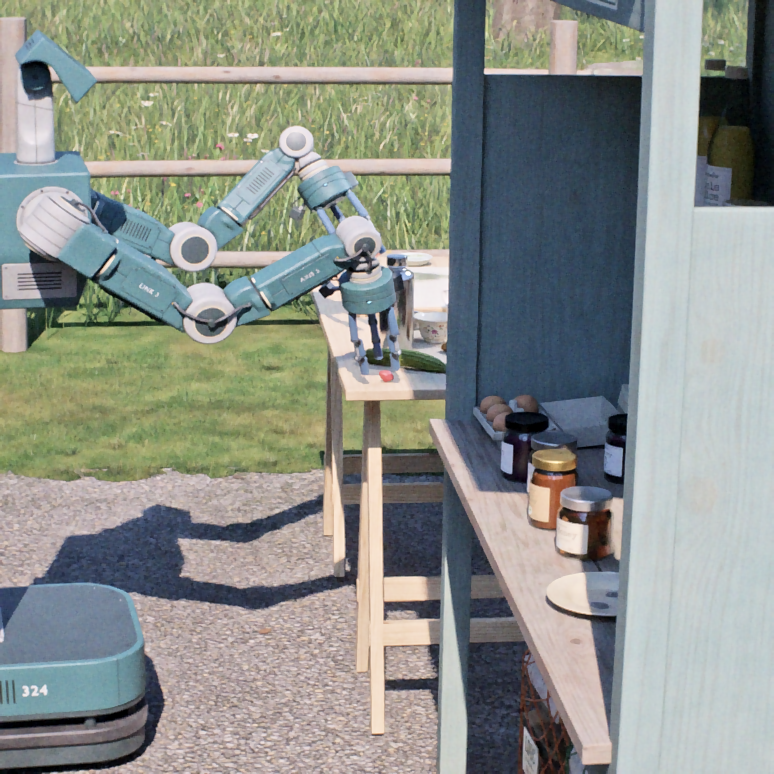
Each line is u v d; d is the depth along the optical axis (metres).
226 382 6.669
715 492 1.936
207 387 6.601
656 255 1.847
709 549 1.953
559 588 2.426
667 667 1.984
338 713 4.064
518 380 3.222
